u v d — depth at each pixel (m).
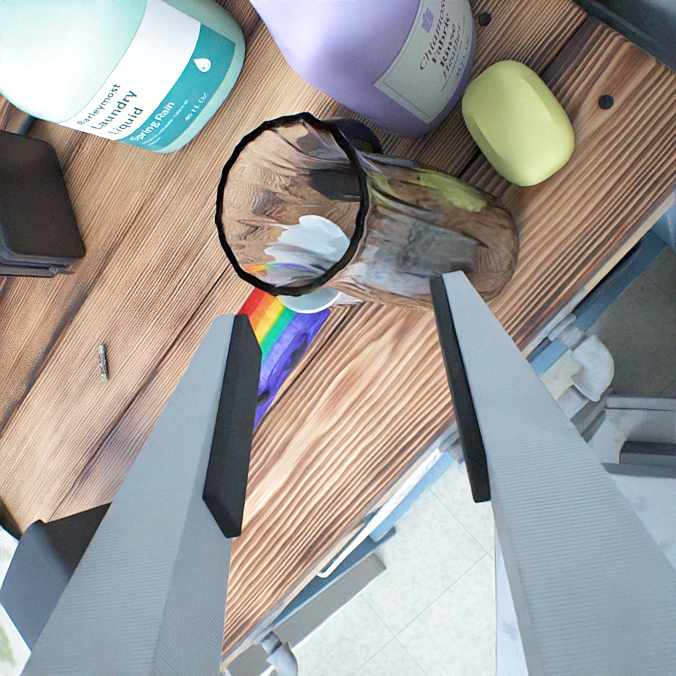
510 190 0.401
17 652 0.638
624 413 1.064
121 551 0.063
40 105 0.413
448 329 0.082
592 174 0.378
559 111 0.369
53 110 0.420
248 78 0.493
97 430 0.581
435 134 0.423
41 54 0.383
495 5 0.402
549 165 0.372
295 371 0.480
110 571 0.062
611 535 0.053
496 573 0.603
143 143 0.497
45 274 0.578
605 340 1.214
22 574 0.451
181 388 0.082
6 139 0.552
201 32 0.445
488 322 0.079
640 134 0.365
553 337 0.488
